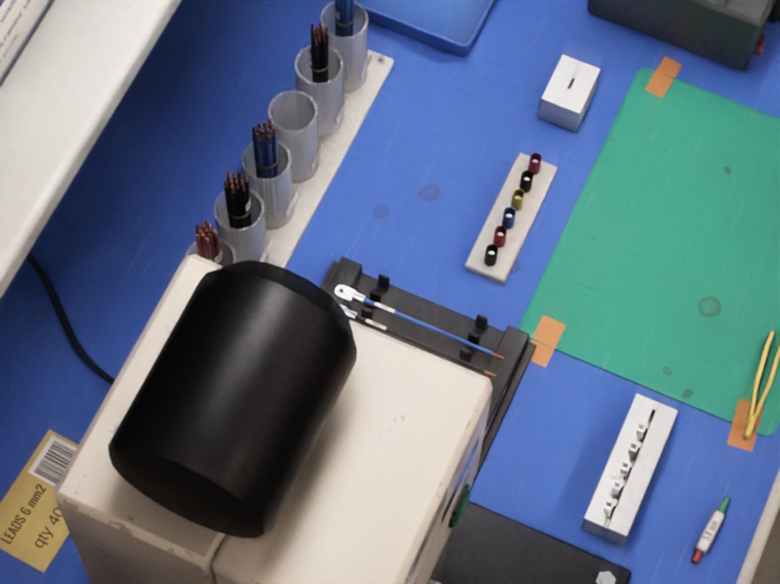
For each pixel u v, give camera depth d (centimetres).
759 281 190.1
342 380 133.1
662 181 195.0
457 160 195.9
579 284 189.5
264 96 198.9
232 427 125.2
